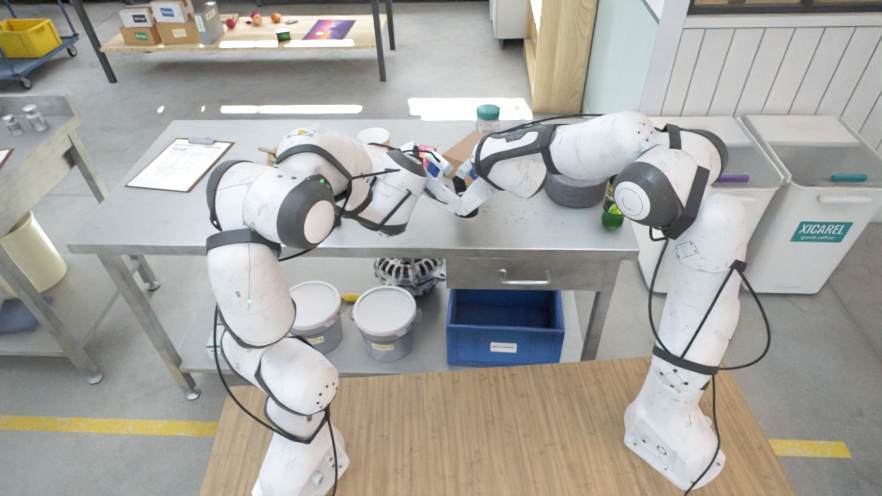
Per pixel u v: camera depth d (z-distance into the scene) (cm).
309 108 393.9
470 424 125.8
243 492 115.5
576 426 124.6
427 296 222.0
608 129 91.1
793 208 207.5
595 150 93.6
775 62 226.2
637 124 89.4
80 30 534.4
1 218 177.9
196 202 164.1
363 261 239.2
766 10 215.2
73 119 200.6
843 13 213.8
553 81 361.0
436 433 124.4
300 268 237.0
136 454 195.2
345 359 199.4
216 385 216.4
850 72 227.4
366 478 117.0
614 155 91.4
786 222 212.4
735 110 241.9
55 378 221.4
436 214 156.0
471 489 114.5
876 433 192.4
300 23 446.1
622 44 272.1
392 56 461.1
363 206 102.0
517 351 188.6
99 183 218.5
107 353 230.3
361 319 187.9
